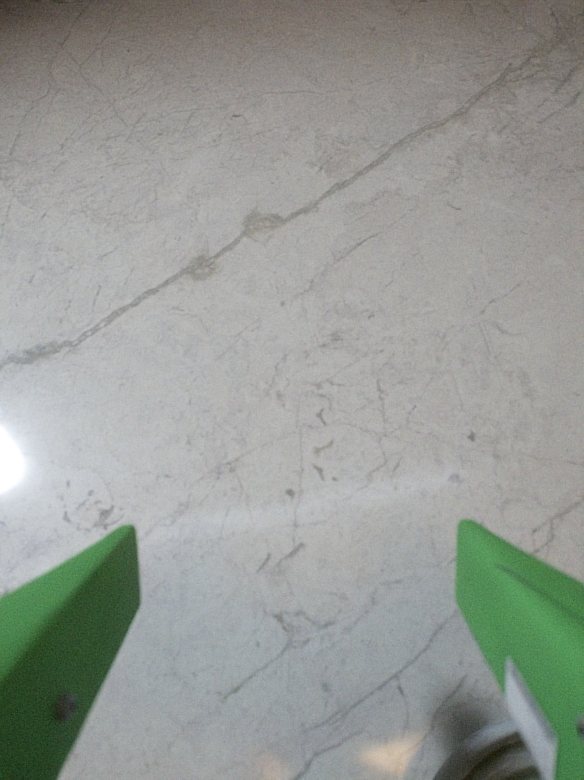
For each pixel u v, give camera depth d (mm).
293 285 276
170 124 324
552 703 77
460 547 121
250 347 263
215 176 307
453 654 208
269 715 202
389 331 264
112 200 303
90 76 343
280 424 247
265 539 228
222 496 235
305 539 227
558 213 288
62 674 83
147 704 205
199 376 258
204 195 301
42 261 288
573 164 301
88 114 330
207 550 227
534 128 312
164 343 266
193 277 280
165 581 223
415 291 272
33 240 294
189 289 278
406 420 246
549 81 327
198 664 210
